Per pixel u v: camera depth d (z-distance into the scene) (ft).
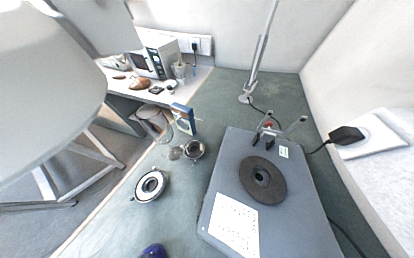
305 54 2.273
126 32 0.319
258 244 0.640
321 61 1.922
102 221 0.946
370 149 0.833
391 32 1.233
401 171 0.747
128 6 2.783
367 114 0.906
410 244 0.703
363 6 1.666
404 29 1.165
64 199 3.172
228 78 2.497
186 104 1.906
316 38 2.110
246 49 2.475
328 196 1.022
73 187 3.740
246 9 2.100
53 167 4.192
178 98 2.027
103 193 3.560
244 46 2.450
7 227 3.358
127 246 0.854
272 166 0.857
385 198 0.771
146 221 0.919
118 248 0.854
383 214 0.770
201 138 1.421
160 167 1.186
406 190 0.724
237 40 2.418
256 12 2.087
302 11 1.963
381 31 1.312
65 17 0.266
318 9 1.925
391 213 0.750
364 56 1.331
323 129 1.419
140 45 0.350
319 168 1.164
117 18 0.300
